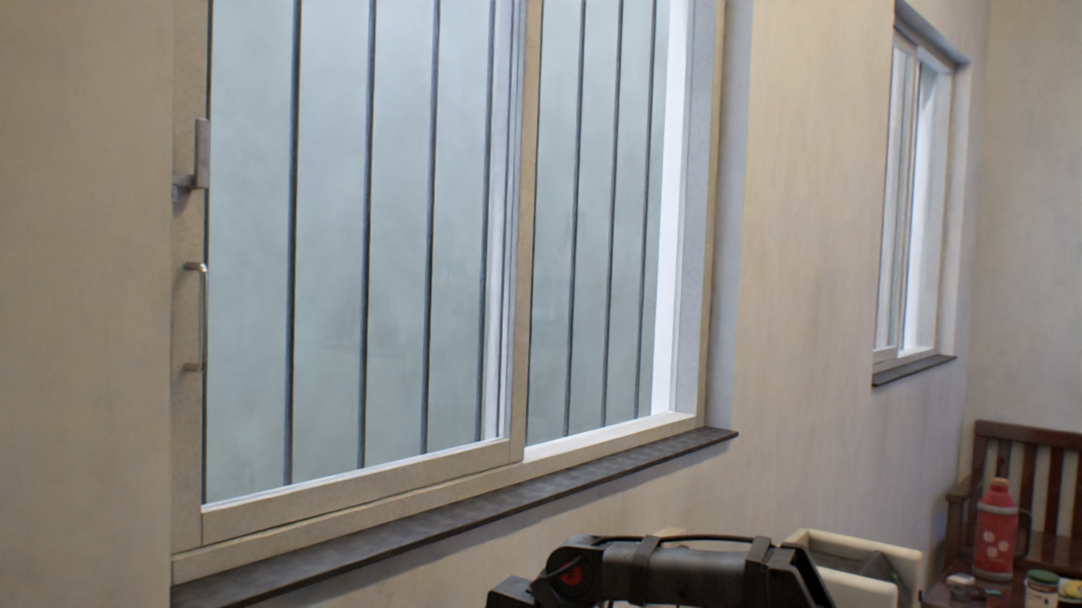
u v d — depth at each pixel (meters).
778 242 2.035
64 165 0.764
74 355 0.784
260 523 1.044
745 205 1.878
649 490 1.638
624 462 1.579
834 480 2.486
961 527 3.442
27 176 0.740
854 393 2.571
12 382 0.743
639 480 1.605
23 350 0.748
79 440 0.792
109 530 0.821
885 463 2.892
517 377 1.417
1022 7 3.622
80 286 0.783
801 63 2.070
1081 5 3.490
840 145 2.322
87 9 0.769
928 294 3.576
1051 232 3.588
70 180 0.769
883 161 2.632
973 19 3.454
